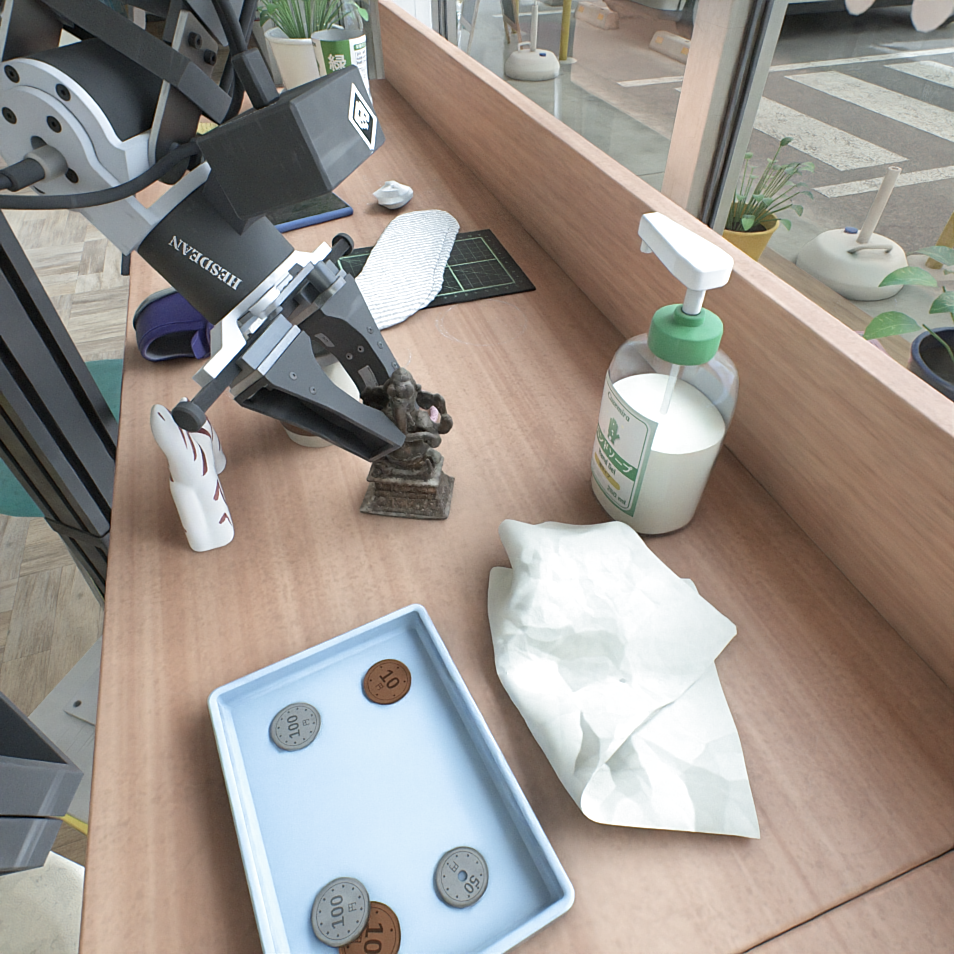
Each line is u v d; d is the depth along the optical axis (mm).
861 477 329
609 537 339
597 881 253
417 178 776
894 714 302
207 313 299
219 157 238
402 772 279
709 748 282
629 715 280
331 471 417
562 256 602
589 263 555
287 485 408
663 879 254
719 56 568
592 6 5729
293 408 320
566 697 293
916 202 2935
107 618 339
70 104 242
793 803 274
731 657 323
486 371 495
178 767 284
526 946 239
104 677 315
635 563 336
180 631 333
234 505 396
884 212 2857
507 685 303
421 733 291
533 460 425
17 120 245
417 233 641
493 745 276
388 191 689
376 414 333
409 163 811
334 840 260
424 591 351
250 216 253
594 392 477
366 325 353
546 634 311
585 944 239
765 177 1052
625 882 253
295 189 240
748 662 321
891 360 318
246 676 298
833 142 3506
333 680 310
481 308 562
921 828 267
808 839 264
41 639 1333
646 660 314
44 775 130
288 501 398
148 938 240
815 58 4845
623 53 4959
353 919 238
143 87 266
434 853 257
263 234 291
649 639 316
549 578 317
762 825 268
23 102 240
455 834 262
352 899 243
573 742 270
